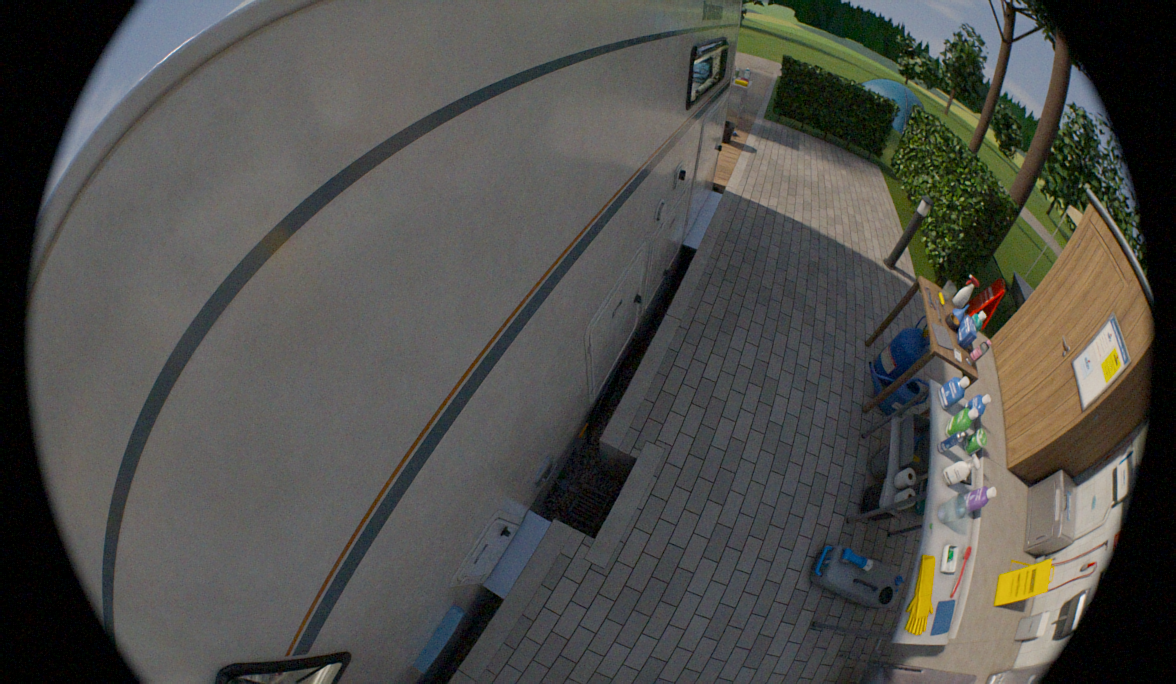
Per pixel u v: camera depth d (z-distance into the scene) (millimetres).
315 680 441
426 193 474
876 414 1866
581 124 771
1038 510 856
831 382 2035
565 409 1599
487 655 1238
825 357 2149
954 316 1315
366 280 437
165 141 101
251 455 311
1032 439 1105
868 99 3406
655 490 1746
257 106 185
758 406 1983
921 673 441
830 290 2506
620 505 1709
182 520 185
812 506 1599
